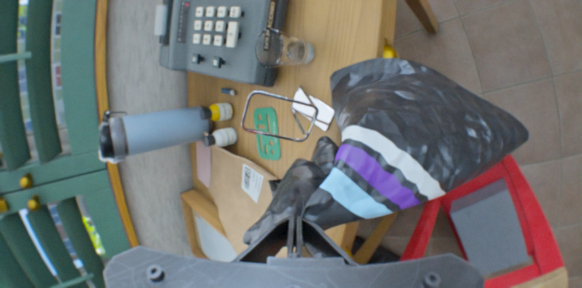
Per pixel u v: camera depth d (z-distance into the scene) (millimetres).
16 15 217
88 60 363
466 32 674
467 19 657
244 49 311
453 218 607
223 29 301
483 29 625
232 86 446
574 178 427
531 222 226
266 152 411
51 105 335
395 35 869
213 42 327
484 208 535
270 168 411
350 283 51
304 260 62
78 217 413
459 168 149
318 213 125
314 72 315
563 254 430
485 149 161
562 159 469
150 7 458
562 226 455
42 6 251
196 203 587
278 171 398
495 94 644
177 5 320
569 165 445
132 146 374
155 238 614
